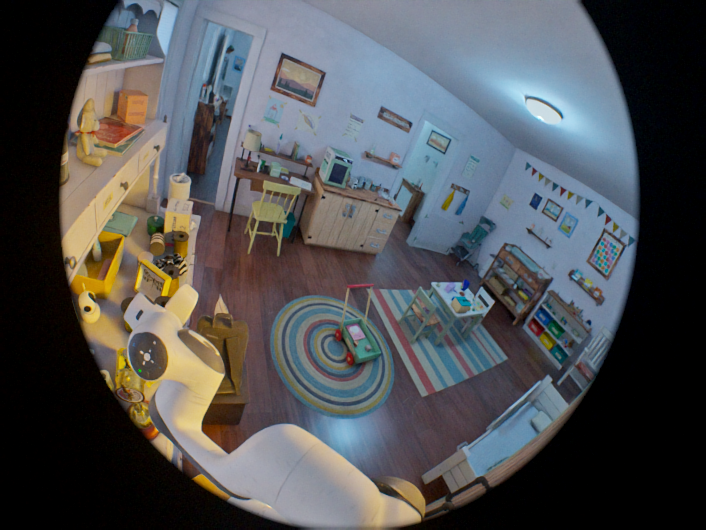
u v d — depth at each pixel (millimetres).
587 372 2353
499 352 2994
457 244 5494
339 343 2246
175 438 272
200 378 334
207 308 1920
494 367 2696
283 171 3136
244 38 6324
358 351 2161
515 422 1586
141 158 854
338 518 176
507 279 4224
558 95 1466
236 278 2367
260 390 1560
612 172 1911
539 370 2890
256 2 2318
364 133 3493
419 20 1734
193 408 317
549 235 3983
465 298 2679
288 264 2916
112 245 875
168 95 2127
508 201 4900
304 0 2435
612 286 2752
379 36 2683
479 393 2253
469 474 1083
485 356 2830
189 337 360
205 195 3304
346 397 1789
